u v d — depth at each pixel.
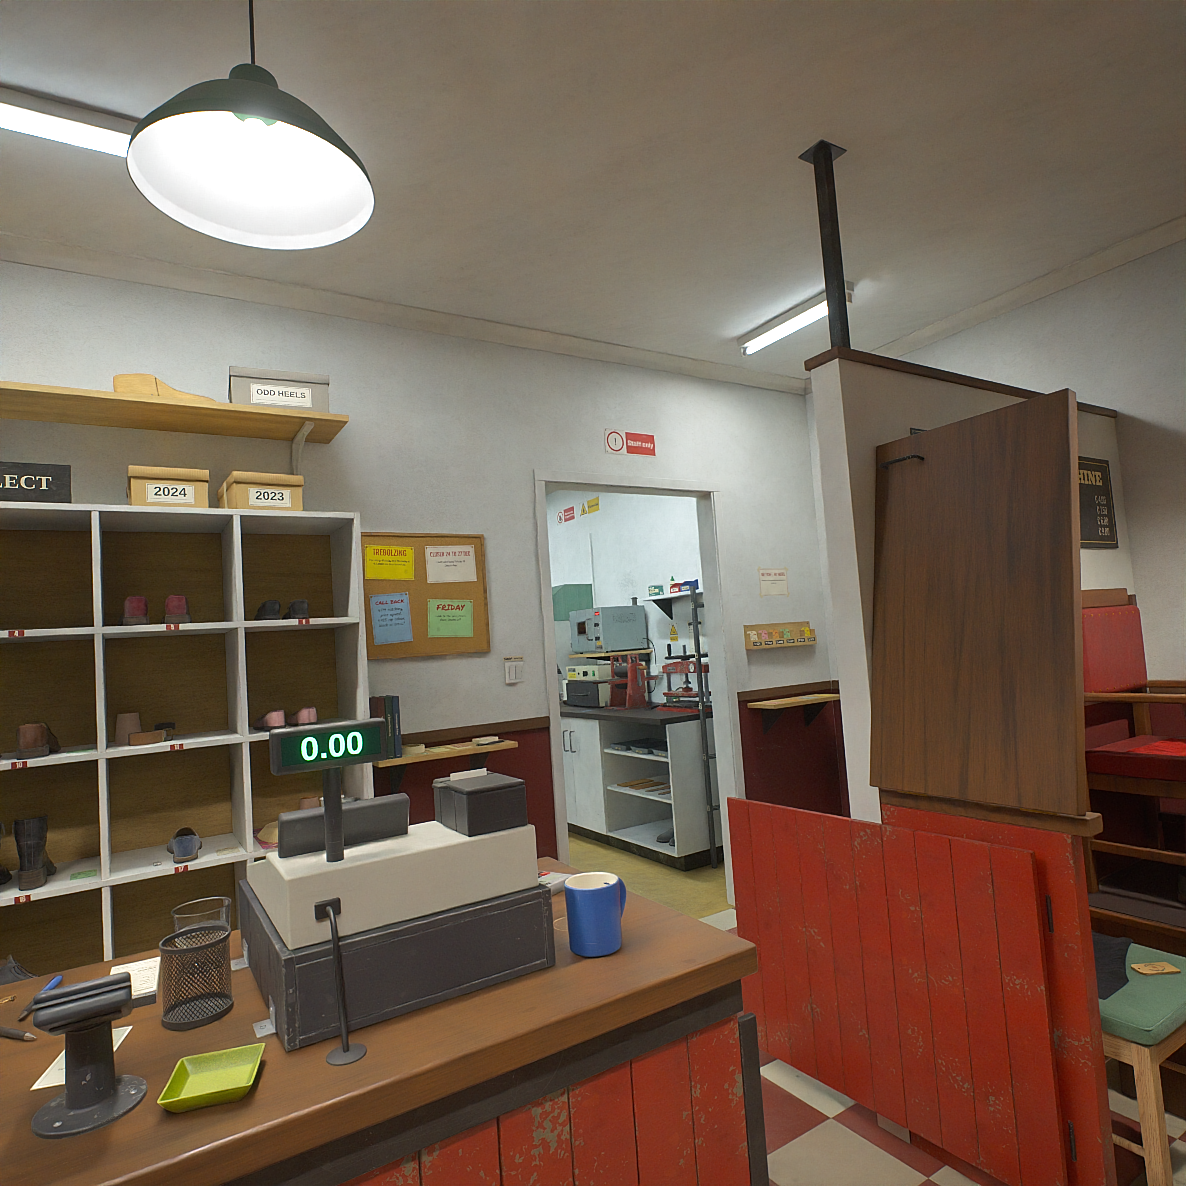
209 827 2.481
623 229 2.540
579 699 5.521
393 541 2.914
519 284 2.873
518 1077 0.880
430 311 3.028
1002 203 2.537
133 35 1.625
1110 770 2.399
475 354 3.188
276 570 2.665
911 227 2.653
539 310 3.107
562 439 3.381
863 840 1.972
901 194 2.444
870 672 2.028
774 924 2.236
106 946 2.020
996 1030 1.689
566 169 2.197
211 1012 0.931
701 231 2.586
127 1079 0.799
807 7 1.679
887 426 2.167
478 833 1.011
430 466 3.035
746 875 2.327
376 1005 0.900
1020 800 1.643
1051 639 1.638
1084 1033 1.578
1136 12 1.752
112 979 0.717
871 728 1.996
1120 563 2.861
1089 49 1.860
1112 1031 1.600
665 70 1.839
